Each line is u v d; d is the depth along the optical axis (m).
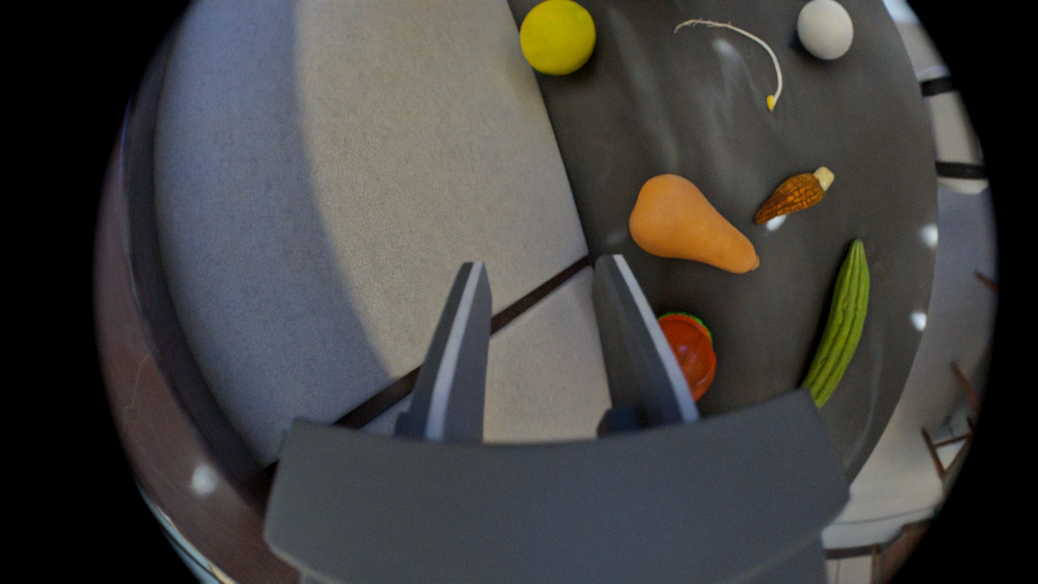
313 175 0.089
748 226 0.187
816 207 0.144
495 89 0.186
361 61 0.100
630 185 0.237
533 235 0.211
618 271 0.078
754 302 0.204
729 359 0.237
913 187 0.074
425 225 0.137
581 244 0.271
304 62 0.075
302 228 0.087
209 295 0.053
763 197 0.170
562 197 0.250
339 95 0.094
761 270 0.191
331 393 0.091
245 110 0.057
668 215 0.169
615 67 0.195
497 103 0.187
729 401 0.251
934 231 0.066
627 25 0.169
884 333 0.122
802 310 0.176
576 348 0.249
